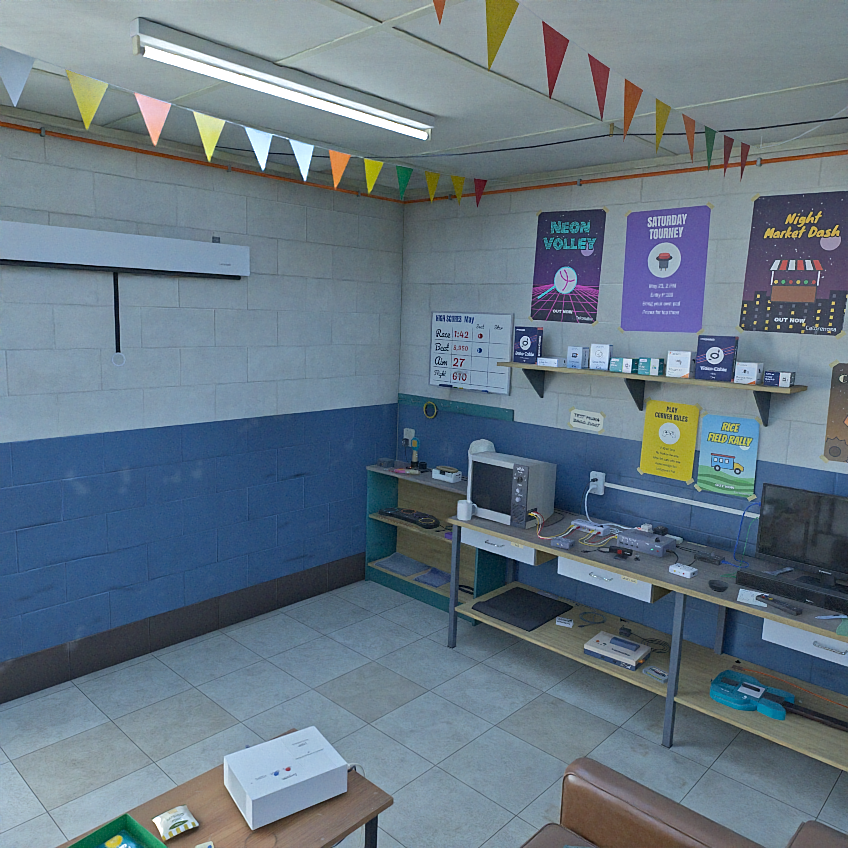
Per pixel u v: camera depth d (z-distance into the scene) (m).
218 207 3.620
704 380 3.124
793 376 2.966
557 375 3.898
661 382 3.489
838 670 3.055
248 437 3.935
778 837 2.501
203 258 3.498
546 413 3.970
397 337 4.695
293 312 4.050
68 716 3.084
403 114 2.681
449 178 4.085
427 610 4.305
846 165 2.867
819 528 2.853
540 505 3.614
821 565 2.860
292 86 2.349
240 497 3.948
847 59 2.057
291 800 1.926
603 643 3.309
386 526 4.807
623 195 3.538
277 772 1.964
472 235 4.218
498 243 4.092
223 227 3.655
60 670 3.333
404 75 2.327
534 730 3.097
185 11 1.877
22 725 3.008
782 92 2.352
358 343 4.446
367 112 2.778
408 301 4.632
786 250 3.046
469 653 3.778
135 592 3.561
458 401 4.411
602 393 3.718
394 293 4.621
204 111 2.840
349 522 4.593
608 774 1.919
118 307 3.254
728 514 3.321
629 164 3.470
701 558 3.170
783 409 3.114
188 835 1.860
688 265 3.343
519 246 3.994
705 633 3.450
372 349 4.542
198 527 3.778
